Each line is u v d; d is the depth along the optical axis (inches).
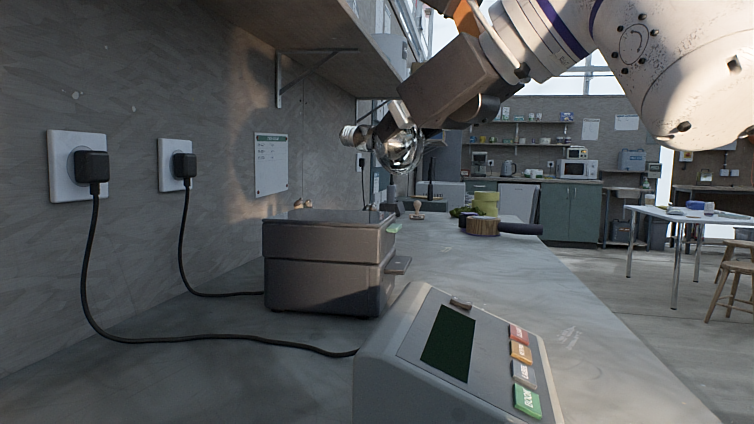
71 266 23.61
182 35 31.81
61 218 22.90
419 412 14.89
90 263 24.79
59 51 22.44
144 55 28.19
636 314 146.67
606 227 254.72
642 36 13.58
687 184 264.05
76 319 24.09
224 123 37.74
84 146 23.54
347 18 36.01
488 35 18.83
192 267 34.13
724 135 13.86
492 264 44.30
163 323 26.87
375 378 15.13
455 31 290.43
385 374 15.04
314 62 53.02
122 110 26.57
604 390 20.35
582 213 251.67
